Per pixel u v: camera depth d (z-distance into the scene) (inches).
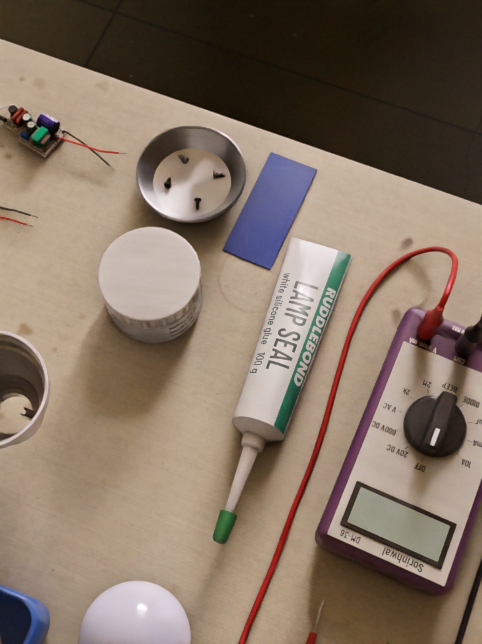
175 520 18.19
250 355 19.50
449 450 17.19
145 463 18.62
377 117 56.87
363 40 59.06
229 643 17.33
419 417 17.42
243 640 17.23
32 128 21.04
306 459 18.66
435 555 16.60
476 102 57.30
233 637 17.37
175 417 18.99
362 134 56.40
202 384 19.26
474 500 17.04
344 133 56.43
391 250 20.44
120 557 17.92
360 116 56.90
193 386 19.24
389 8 60.04
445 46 58.91
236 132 21.59
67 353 19.51
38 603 16.87
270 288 20.09
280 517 18.22
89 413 19.02
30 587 17.71
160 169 21.03
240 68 58.22
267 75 58.04
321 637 17.37
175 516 18.22
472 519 16.96
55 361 19.44
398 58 58.53
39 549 17.98
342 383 19.27
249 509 18.28
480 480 17.15
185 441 18.80
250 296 20.01
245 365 19.42
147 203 20.16
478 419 17.58
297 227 20.65
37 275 20.19
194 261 18.58
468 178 55.25
